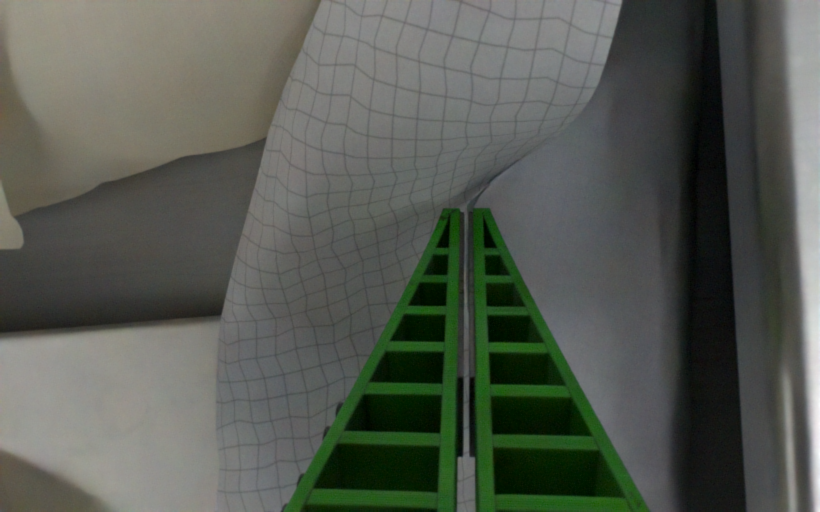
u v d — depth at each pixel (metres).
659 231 0.183
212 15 0.153
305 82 0.153
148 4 0.150
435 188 0.166
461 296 0.140
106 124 0.163
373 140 0.147
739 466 0.206
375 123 0.144
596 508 0.093
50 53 0.153
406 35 0.136
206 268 0.233
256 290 0.178
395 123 0.143
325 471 0.102
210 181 0.232
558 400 0.113
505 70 0.133
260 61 0.164
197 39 0.154
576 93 0.135
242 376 0.190
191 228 0.234
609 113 0.188
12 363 0.224
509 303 0.144
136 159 0.190
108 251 0.239
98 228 0.240
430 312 0.134
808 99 0.118
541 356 0.123
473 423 0.122
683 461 0.189
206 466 0.213
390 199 0.164
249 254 0.176
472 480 0.185
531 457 0.104
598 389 0.183
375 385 0.117
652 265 0.183
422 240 0.184
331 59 0.147
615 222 0.185
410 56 0.137
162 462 0.216
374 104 0.143
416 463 0.106
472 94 0.137
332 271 0.178
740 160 0.131
